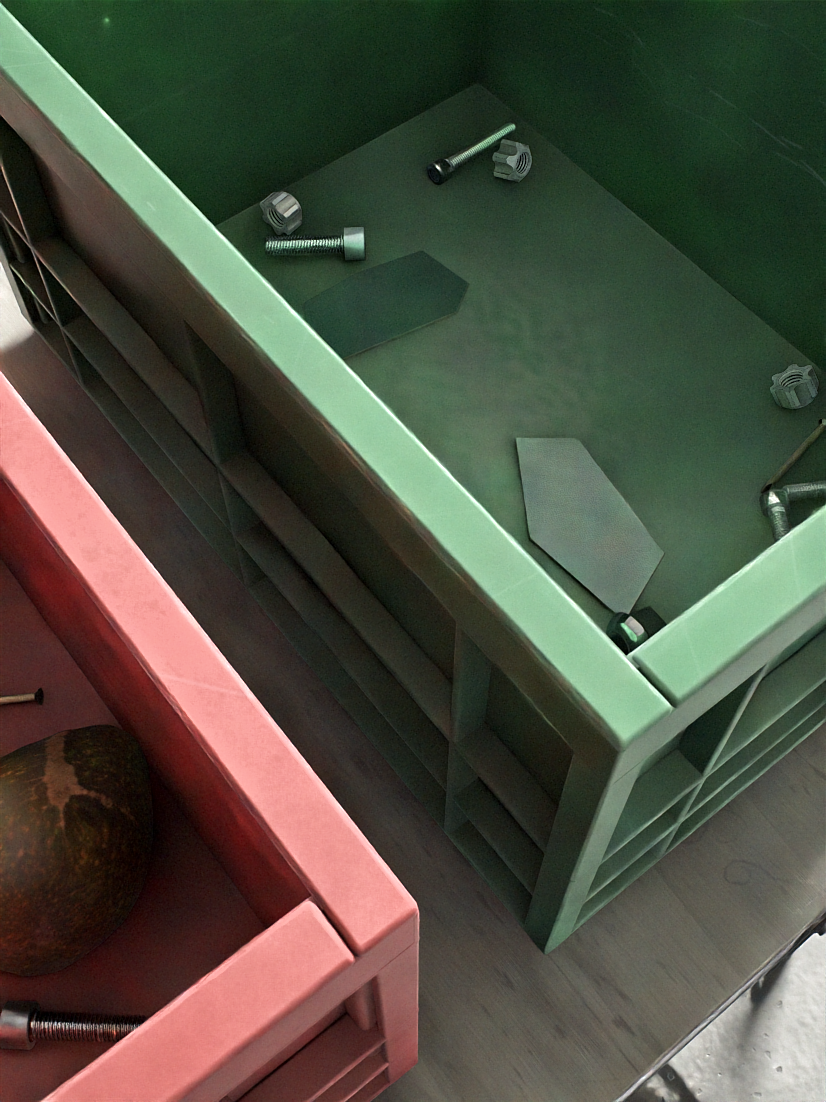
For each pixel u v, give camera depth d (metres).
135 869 0.446
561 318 0.630
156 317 0.485
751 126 0.561
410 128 0.698
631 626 0.517
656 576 0.556
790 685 0.435
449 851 0.512
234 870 0.445
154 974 0.473
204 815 0.417
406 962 0.315
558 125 0.677
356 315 0.629
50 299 0.563
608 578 0.554
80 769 0.447
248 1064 0.282
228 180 0.645
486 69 0.702
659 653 0.312
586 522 0.568
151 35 0.553
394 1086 0.468
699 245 0.636
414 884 0.505
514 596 0.321
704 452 0.589
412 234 0.658
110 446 0.612
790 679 0.436
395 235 0.658
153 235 0.384
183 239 0.382
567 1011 0.481
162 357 0.503
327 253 0.643
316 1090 0.371
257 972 0.275
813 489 0.569
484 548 0.328
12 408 0.351
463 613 0.340
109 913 0.436
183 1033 0.269
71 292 0.520
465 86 0.712
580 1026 0.478
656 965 0.489
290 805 0.294
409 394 0.607
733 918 0.498
